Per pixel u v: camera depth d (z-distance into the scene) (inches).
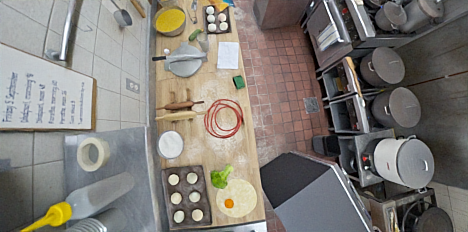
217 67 37.55
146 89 32.70
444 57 35.87
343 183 34.49
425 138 43.43
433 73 39.18
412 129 47.48
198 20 39.94
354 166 61.81
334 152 60.45
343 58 52.14
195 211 31.21
